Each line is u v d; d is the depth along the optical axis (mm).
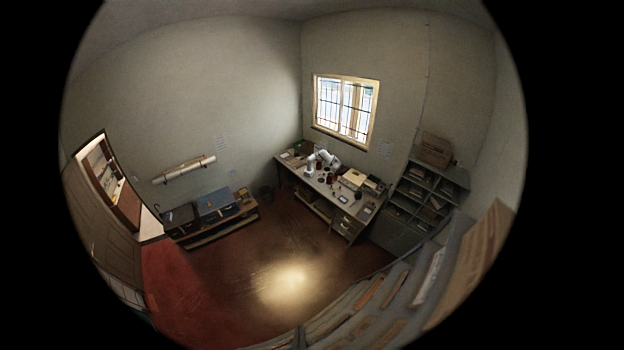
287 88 2229
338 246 1735
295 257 1639
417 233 1015
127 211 1300
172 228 1233
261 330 579
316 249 1735
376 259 1406
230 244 1773
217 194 1869
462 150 754
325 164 2255
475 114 555
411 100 1140
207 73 1417
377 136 1622
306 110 2523
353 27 1295
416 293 183
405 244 1159
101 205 581
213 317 603
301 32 1922
